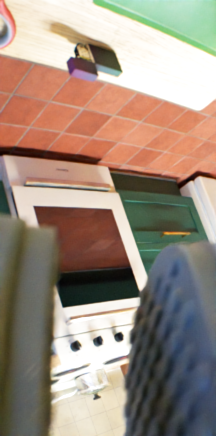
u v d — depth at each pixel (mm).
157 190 2397
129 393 69
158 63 459
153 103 1741
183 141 2140
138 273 1929
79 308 1646
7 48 357
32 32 351
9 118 1493
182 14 385
